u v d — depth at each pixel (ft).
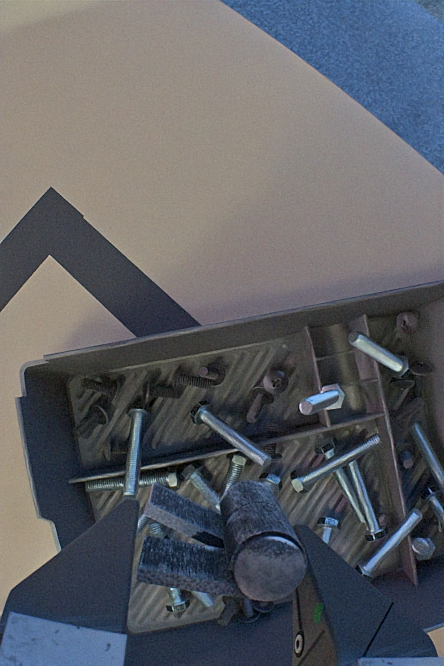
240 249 1.129
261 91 1.162
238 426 1.080
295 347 1.092
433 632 1.041
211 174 1.146
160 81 1.170
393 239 1.125
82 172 1.153
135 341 0.869
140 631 1.042
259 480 1.047
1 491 1.092
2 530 1.084
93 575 0.403
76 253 1.135
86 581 0.393
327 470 1.015
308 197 1.137
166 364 1.094
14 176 1.156
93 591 0.384
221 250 1.130
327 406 0.916
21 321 1.125
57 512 0.914
